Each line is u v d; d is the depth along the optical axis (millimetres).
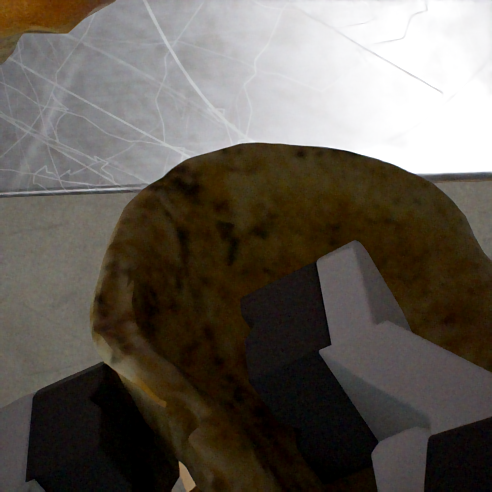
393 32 235
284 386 133
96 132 275
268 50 248
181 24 253
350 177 168
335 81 245
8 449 144
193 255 159
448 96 237
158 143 270
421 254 167
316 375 133
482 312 162
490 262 170
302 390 134
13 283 1607
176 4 251
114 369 140
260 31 246
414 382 119
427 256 167
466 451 98
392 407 122
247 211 165
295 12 241
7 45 236
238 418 147
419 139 245
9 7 213
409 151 247
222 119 260
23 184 291
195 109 262
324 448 139
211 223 164
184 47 255
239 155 168
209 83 257
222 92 257
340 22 238
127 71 263
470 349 159
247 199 165
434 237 168
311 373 133
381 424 131
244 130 259
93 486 140
